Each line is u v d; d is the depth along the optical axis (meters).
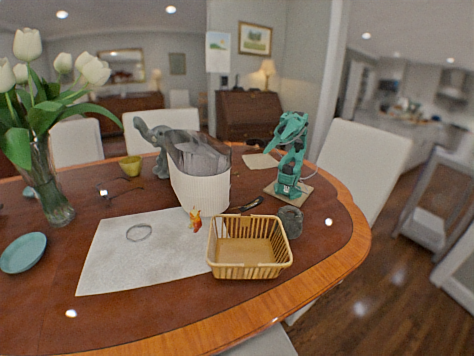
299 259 0.403
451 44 1.781
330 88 1.592
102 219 0.485
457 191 2.059
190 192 0.463
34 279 0.279
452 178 2.490
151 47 3.499
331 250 0.424
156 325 0.262
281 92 2.273
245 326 0.273
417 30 1.901
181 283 0.341
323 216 0.543
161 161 0.738
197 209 0.484
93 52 3.015
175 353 0.225
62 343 0.193
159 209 0.551
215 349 0.237
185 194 0.478
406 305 0.819
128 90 3.612
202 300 0.313
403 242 1.295
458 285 0.732
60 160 0.809
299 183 0.706
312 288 0.336
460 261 0.739
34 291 0.256
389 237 1.363
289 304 0.308
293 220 0.424
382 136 0.772
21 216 0.442
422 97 3.789
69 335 0.209
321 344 0.720
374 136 0.805
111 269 0.347
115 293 0.302
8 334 0.157
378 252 1.230
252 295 0.326
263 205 0.590
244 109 1.835
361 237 0.458
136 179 0.711
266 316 0.289
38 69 2.337
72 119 3.231
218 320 0.281
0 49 1.289
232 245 0.432
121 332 0.240
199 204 0.475
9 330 0.165
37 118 0.292
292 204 0.594
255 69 2.011
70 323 0.228
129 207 0.549
